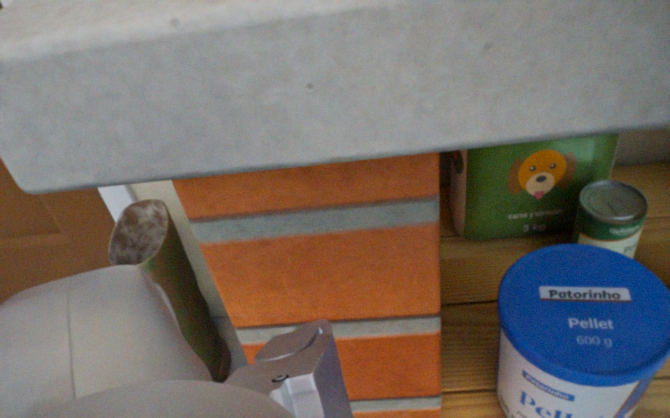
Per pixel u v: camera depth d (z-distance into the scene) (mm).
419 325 304
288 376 109
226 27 143
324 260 272
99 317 88
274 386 106
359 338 315
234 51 147
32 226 977
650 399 543
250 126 163
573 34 140
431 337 311
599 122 157
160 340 85
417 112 157
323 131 163
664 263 668
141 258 861
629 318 450
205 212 254
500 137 162
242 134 165
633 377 414
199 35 144
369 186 239
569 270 499
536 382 464
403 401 359
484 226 725
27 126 166
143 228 850
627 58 143
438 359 326
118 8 154
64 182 180
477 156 652
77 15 156
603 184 647
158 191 898
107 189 882
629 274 484
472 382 593
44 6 170
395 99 155
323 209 249
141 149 170
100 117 163
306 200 246
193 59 149
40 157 174
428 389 348
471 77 149
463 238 757
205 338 907
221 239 265
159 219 843
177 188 245
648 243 696
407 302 291
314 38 144
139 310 92
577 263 503
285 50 146
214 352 949
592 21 137
